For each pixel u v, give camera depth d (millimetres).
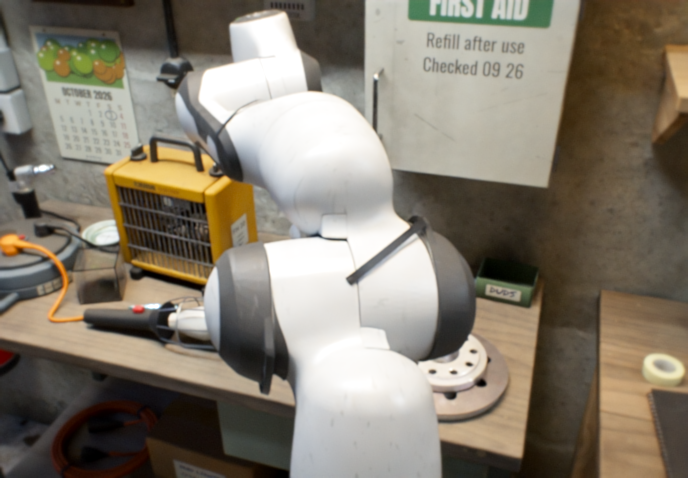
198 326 1090
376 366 460
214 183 1163
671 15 1001
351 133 543
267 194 1400
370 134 565
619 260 1226
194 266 1278
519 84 986
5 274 1225
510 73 982
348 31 1168
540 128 1009
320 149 527
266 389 500
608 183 1160
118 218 1254
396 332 511
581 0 909
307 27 1188
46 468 1609
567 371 1388
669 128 959
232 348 496
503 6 938
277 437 1081
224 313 494
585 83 1088
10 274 1225
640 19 1016
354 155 526
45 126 1497
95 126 1446
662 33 1016
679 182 1121
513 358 1094
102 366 1119
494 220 1265
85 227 1485
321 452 450
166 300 1248
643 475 893
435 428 469
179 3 1243
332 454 445
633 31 1028
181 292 1269
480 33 967
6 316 1216
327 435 447
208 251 1323
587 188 1176
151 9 1267
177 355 1116
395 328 510
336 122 555
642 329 1150
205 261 1292
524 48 958
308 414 462
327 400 450
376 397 442
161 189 1169
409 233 533
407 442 445
